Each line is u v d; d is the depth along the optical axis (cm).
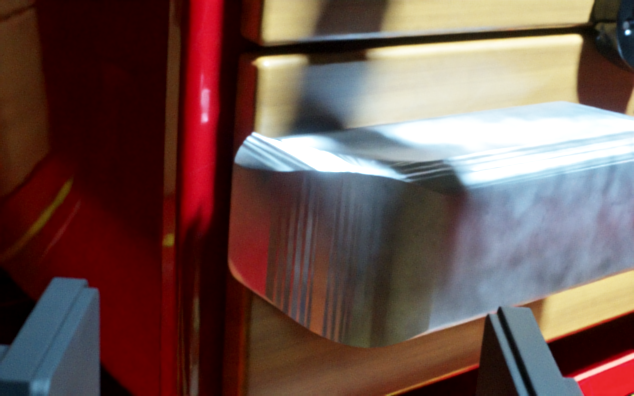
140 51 32.0
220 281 32.8
